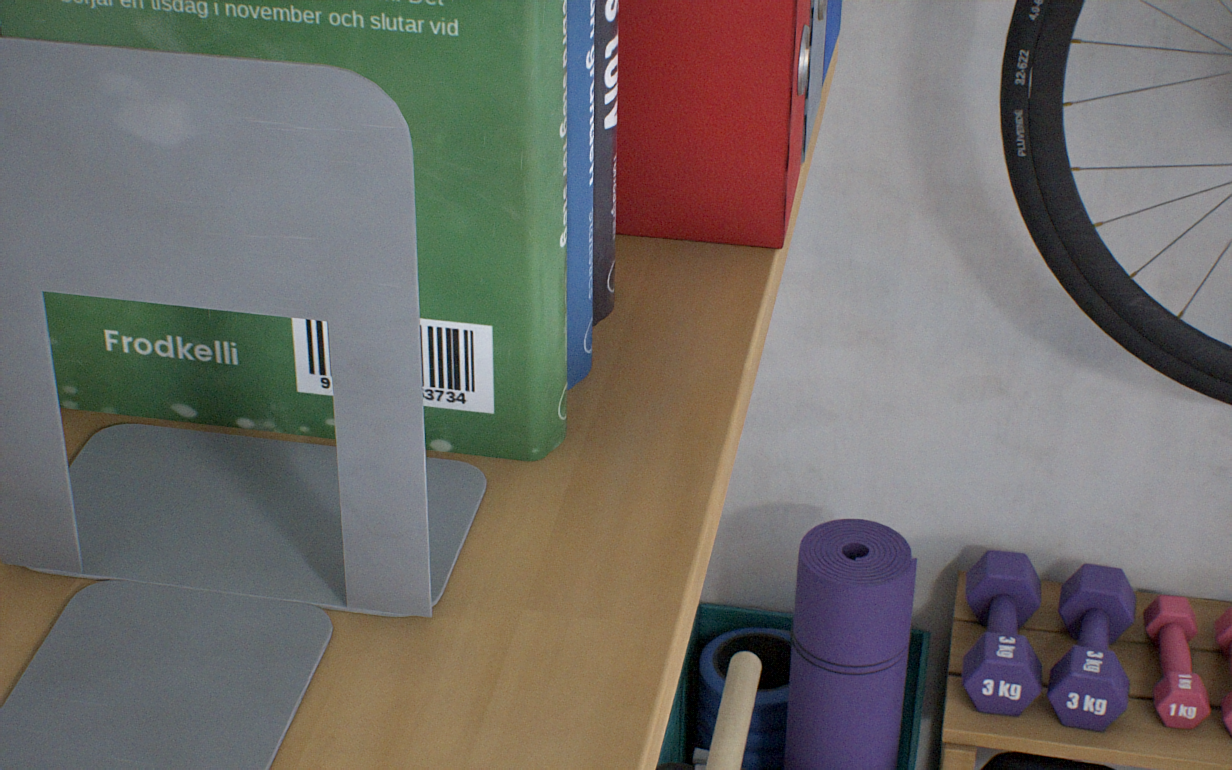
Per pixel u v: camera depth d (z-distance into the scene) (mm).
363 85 541
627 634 623
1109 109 2335
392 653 615
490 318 668
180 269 579
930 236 2451
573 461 694
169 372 701
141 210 572
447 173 645
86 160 567
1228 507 2564
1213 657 2533
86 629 620
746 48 768
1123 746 2406
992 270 2459
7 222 581
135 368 702
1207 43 2278
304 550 651
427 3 617
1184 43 2283
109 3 636
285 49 633
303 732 588
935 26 2322
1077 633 2548
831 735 2434
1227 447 2523
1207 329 2449
